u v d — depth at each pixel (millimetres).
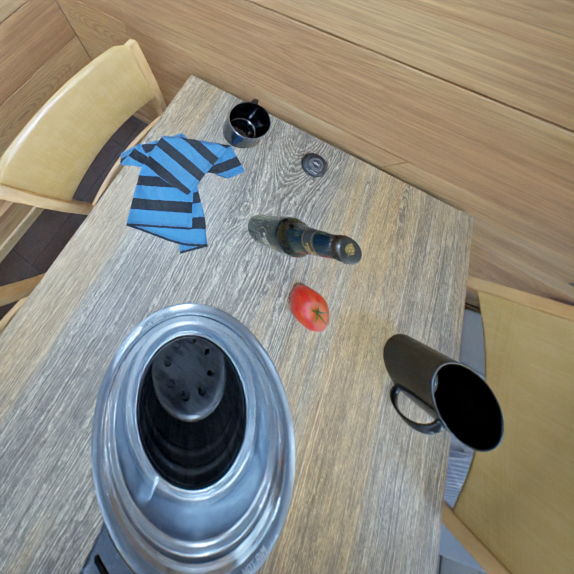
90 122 467
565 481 283
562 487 283
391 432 314
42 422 319
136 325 362
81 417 321
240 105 442
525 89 235
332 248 203
